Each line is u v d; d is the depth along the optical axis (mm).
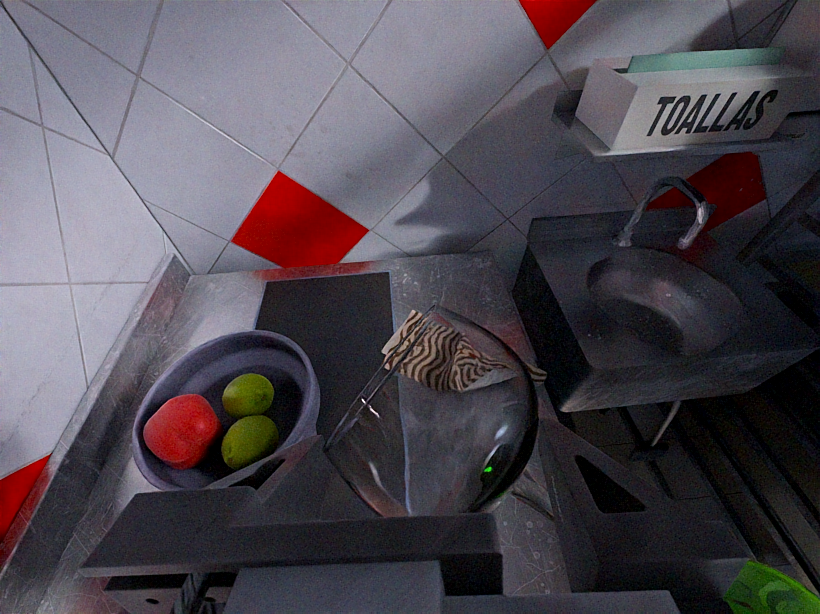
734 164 652
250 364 526
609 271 752
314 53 456
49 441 402
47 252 420
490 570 65
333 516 399
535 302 721
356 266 683
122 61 443
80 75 450
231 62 455
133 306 551
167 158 542
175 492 82
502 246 756
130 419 486
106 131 504
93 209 492
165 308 593
